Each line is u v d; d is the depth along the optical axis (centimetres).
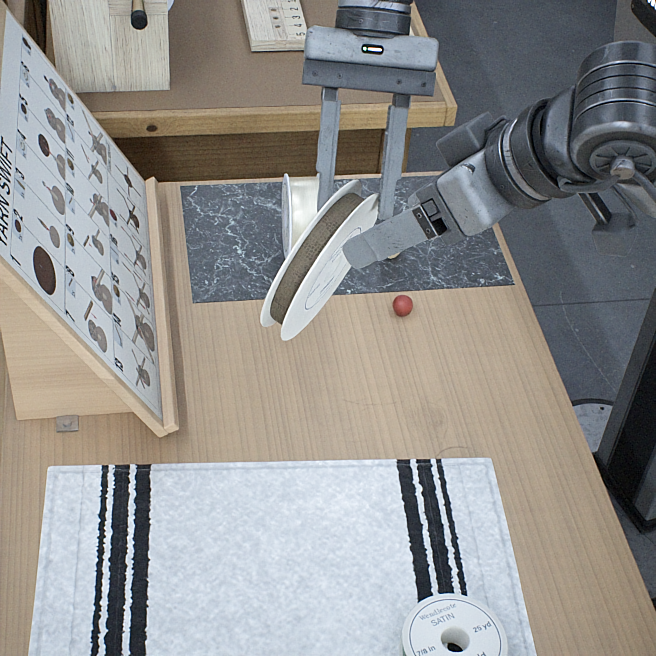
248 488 123.6
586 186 77.5
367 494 124.0
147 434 128.3
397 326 143.2
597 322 273.6
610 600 116.8
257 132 169.5
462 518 122.7
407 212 85.9
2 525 118.5
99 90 168.1
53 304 113.1
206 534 119.0
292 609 113.4
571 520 123.7
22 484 122.3
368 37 96.6
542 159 79.1
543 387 137.4
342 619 113.0
